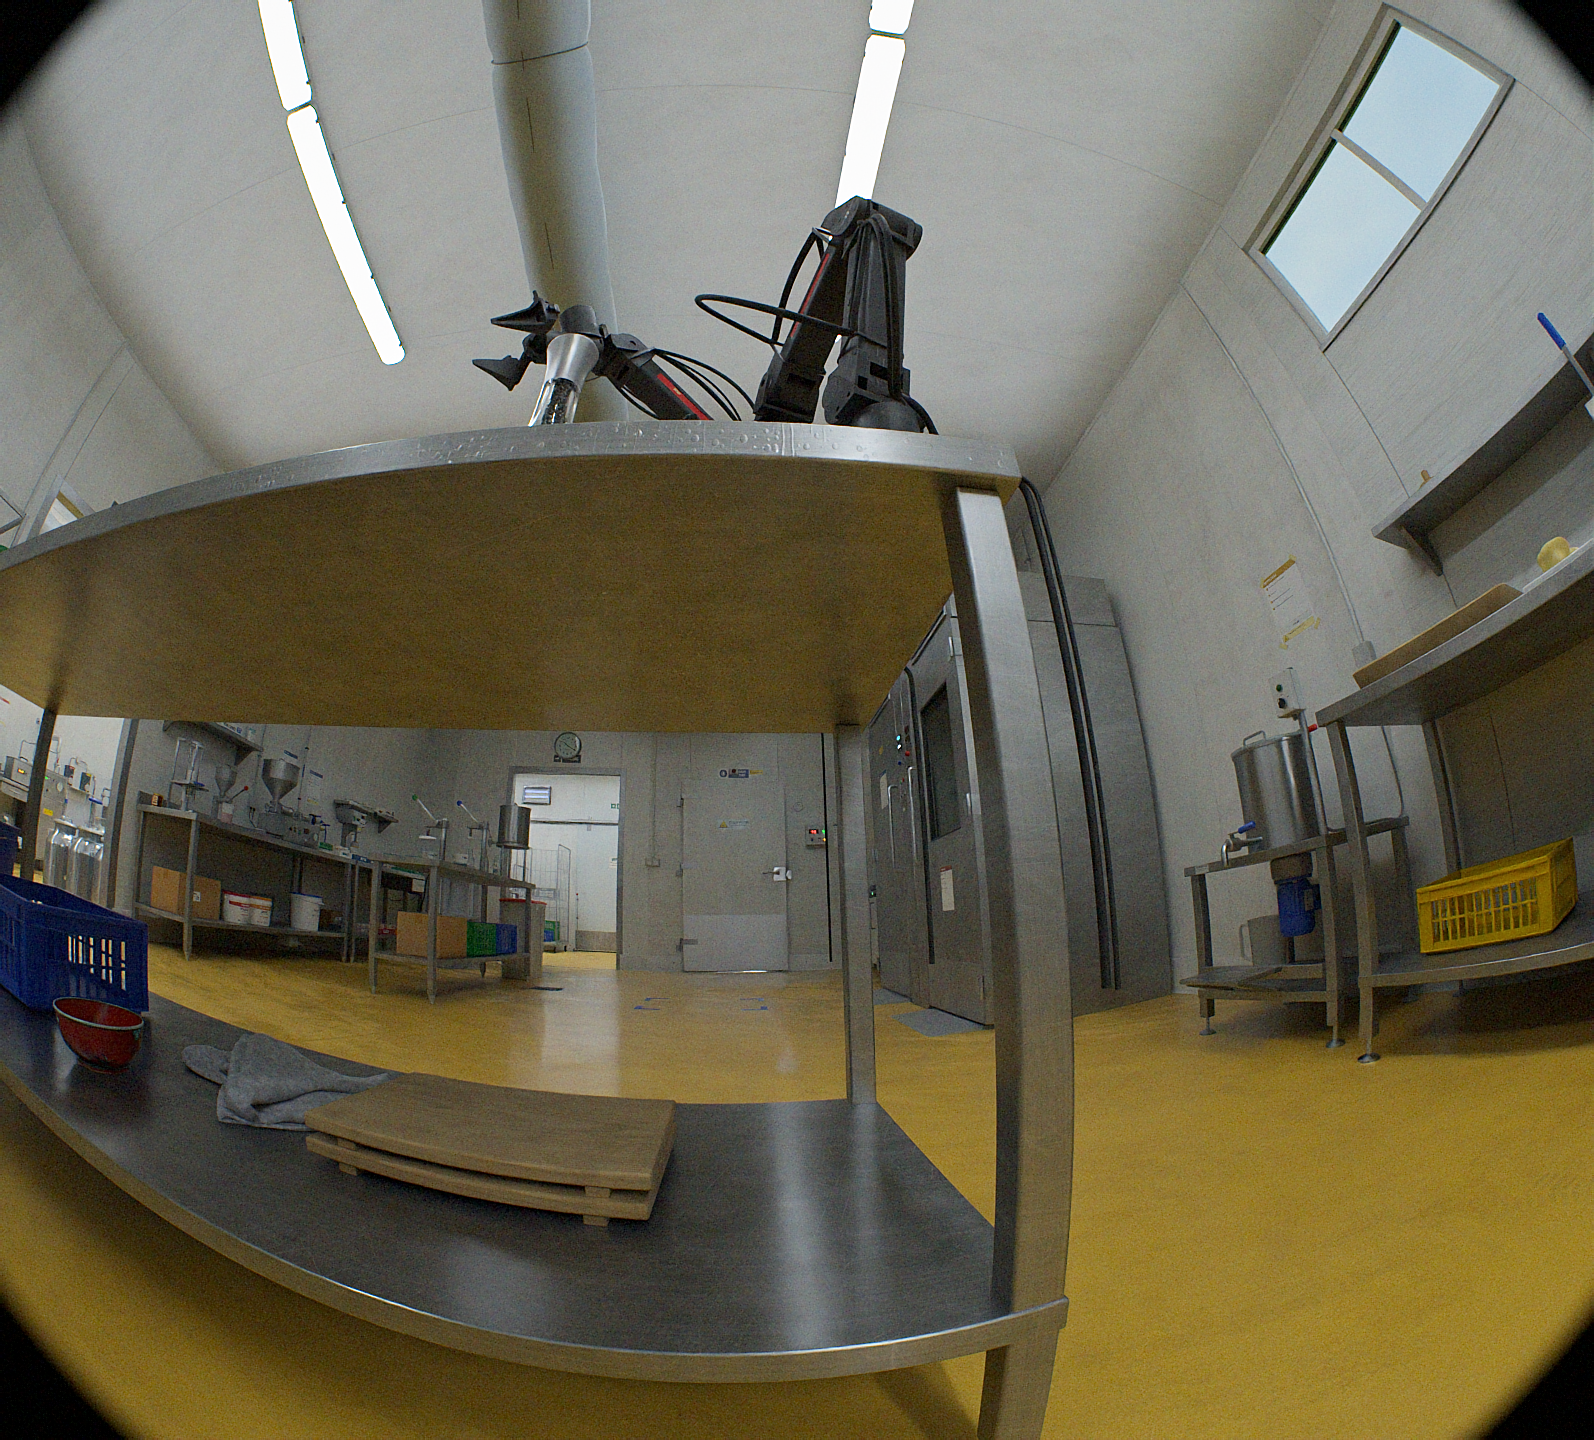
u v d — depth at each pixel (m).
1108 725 2.869
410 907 6.013
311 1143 0.368
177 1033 0.542
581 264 1.871
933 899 3.133
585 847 9.909
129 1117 0.247
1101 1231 0.614
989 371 2.968
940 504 0.481
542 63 1.055
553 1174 0.405
